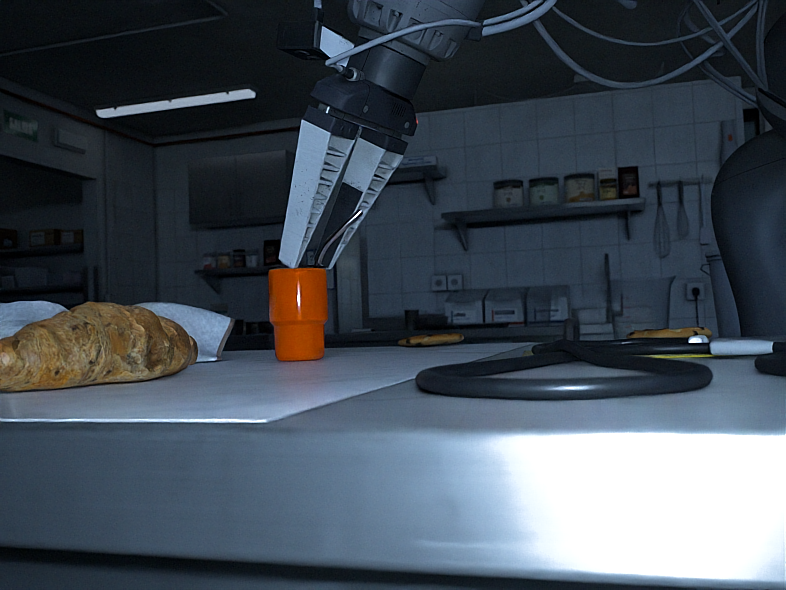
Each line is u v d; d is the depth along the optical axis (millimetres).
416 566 210
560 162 4198
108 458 239
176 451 233
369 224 4503
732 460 188
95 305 439
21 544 249
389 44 599
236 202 5862
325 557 218
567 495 199
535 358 462
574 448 199
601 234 4123
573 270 4160
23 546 249
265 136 6148
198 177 5963
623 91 4113
